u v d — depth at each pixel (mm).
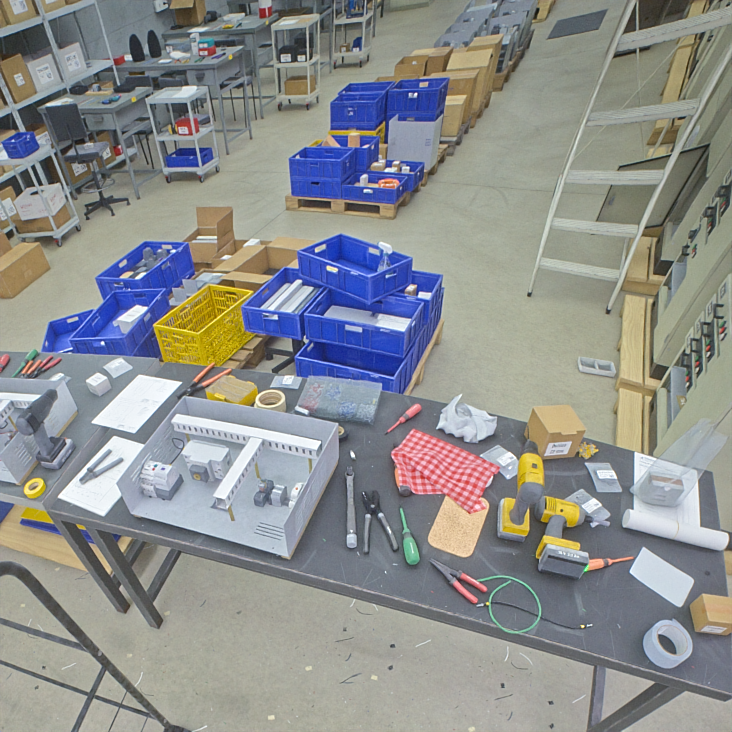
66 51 5114
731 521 1919
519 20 6390
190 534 1401
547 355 3017
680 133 4119
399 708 1972
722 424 1628
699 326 2046
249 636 2192
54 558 2265
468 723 1912
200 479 1408
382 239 4083
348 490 1402
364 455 1489
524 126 5511
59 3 4968
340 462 1482
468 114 5354
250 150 5992
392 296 2505
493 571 1251
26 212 4573
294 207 4600
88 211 5140
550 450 1392
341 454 1499
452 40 6431
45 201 4479
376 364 2744
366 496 1388
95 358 1937
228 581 2341
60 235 4749
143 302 2999
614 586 1195
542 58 6797
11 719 2100
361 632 2150
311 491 1318
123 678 1470
